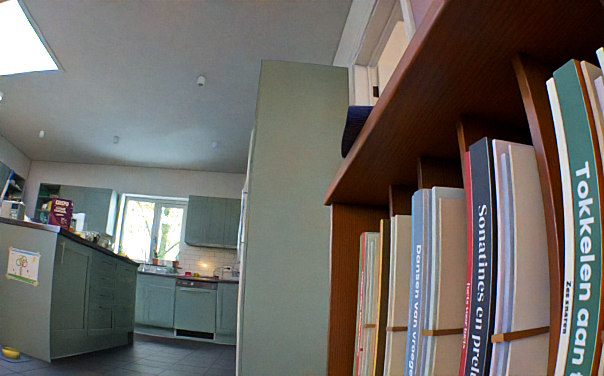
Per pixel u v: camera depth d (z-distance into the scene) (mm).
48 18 2448
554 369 180
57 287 1953
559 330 187
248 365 1860
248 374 1843
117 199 5687
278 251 2083
